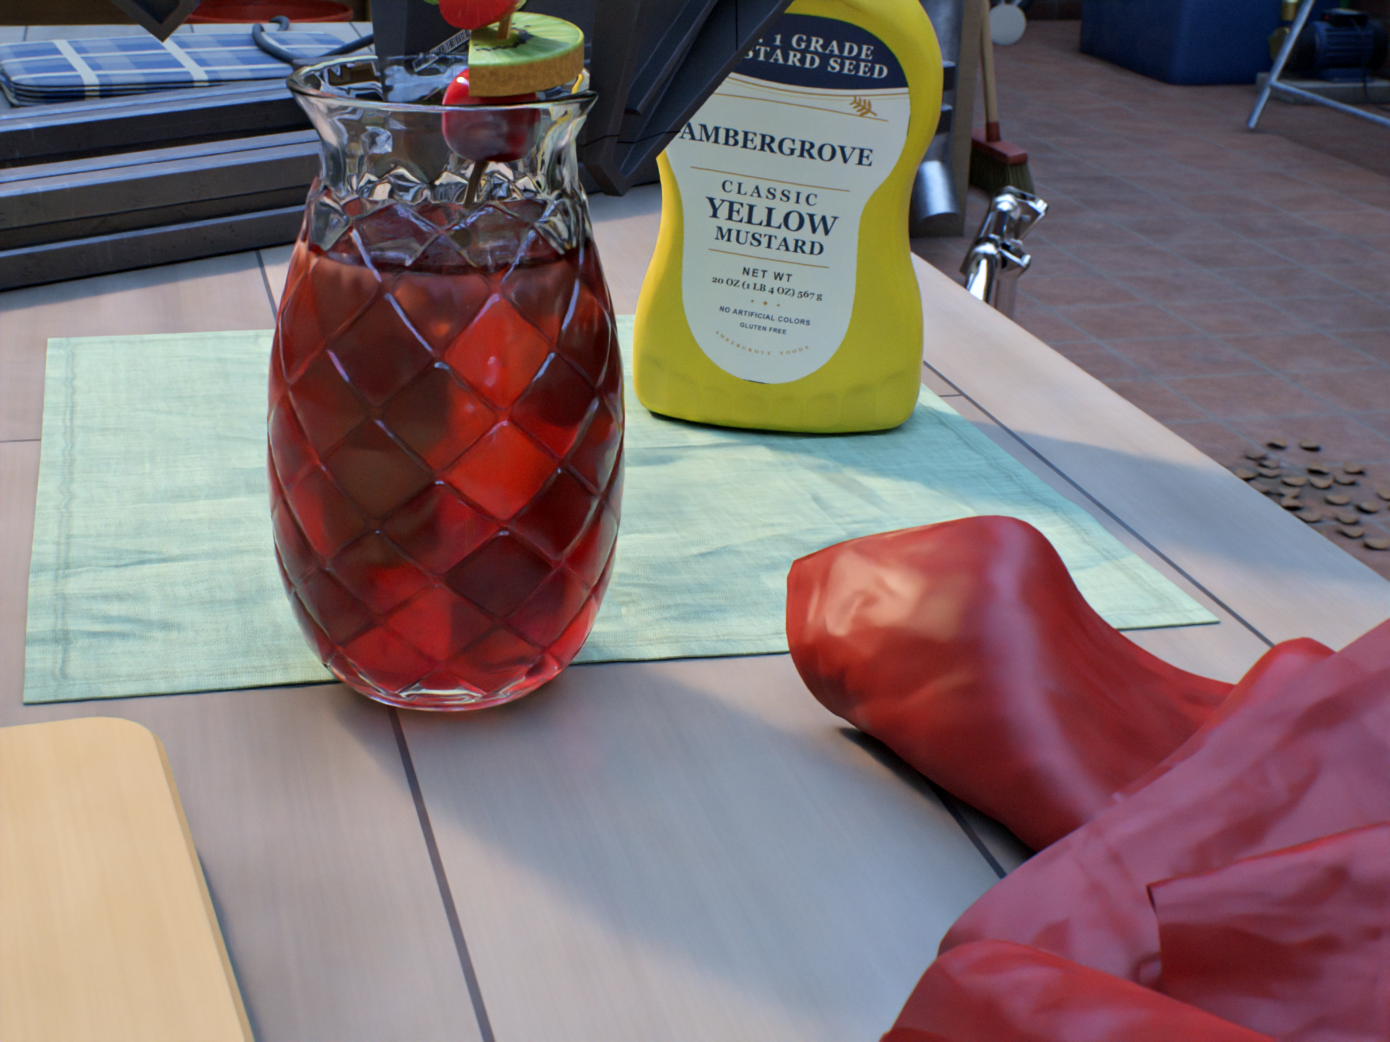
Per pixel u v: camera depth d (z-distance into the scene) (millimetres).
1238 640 553
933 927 421
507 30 458
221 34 1357
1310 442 2977
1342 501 2763
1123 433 709
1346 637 556
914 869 442
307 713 504
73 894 389
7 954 370
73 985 362
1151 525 630
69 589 567
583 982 401
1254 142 5058
